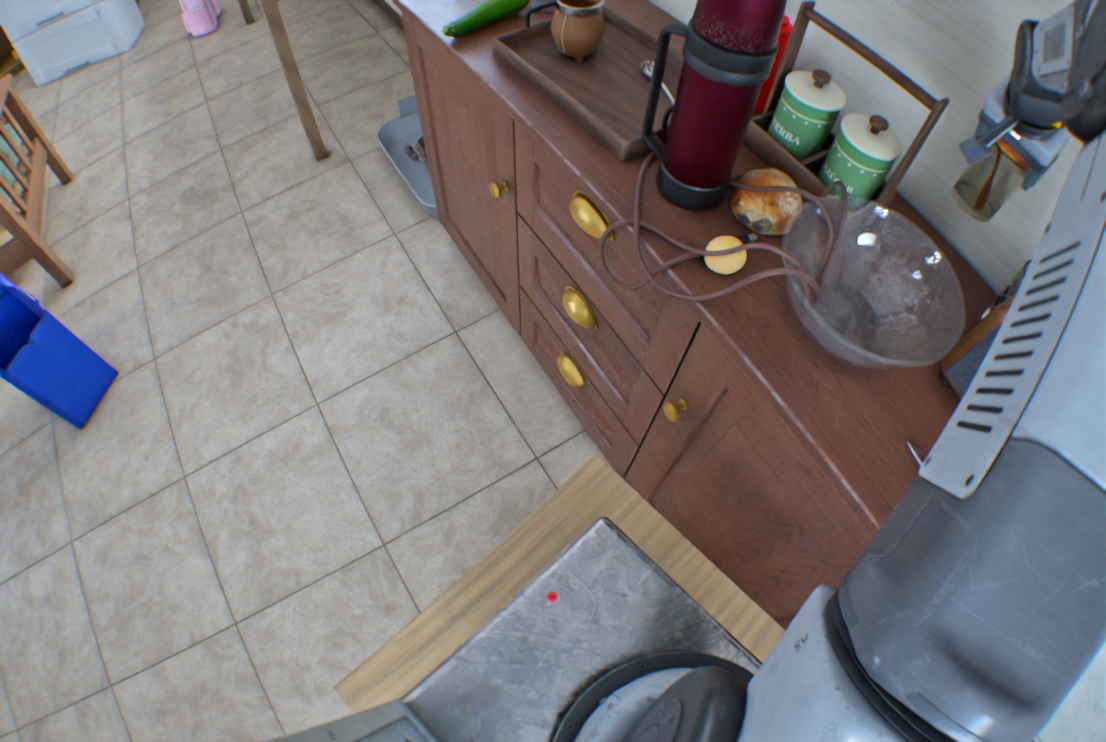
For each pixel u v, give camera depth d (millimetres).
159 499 1362
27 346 1168
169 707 1098
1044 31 276
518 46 913
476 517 1374
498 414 1507
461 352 1596
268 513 1360
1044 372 125
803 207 742
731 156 651
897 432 579
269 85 2259
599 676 343
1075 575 110
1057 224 153
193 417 1483
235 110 2176
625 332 914
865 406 595
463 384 1548
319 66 2317
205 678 1146
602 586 372
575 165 768
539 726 326
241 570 1285
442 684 339
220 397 1516
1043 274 151
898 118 713
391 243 1787
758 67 526
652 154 773
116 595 1223
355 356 1586
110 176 2006
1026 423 125
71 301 1686
